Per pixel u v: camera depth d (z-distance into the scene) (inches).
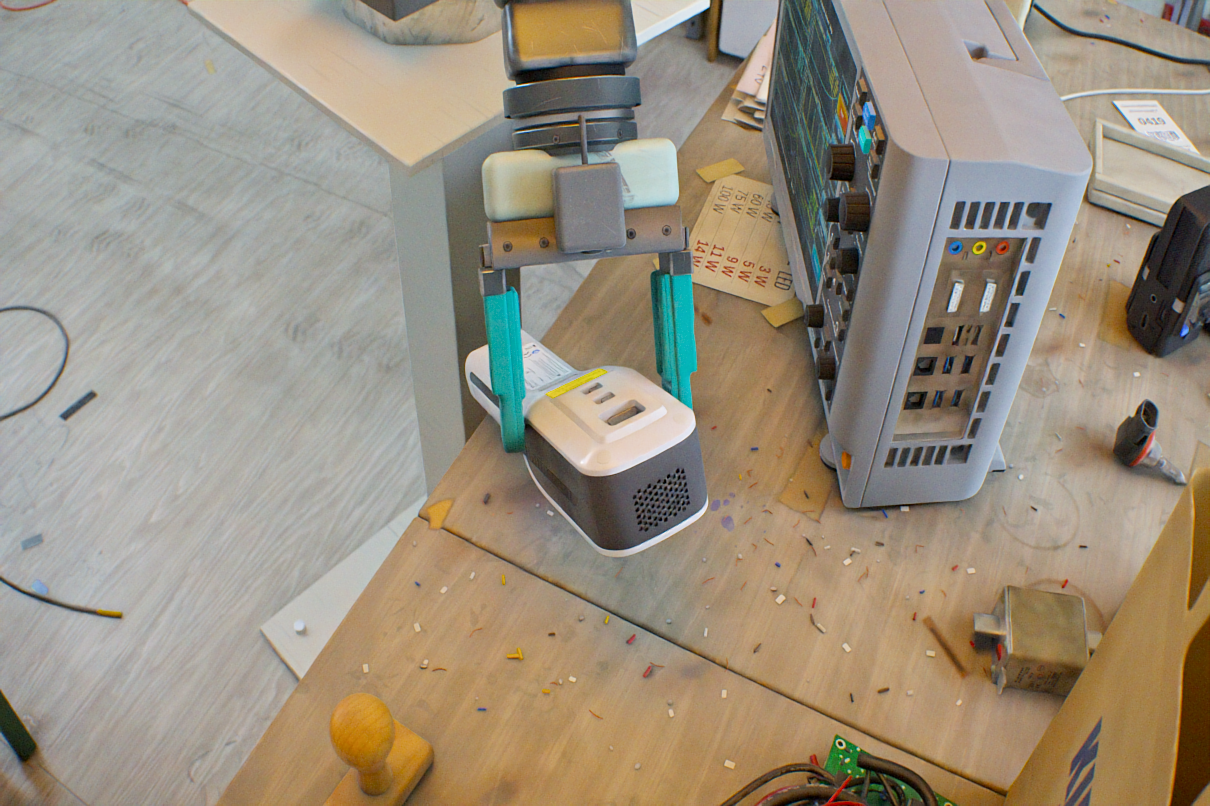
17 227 92.05
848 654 23.69
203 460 75.53
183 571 69.43
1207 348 30.53
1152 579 15.54
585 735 22.28
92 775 59.64
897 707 22.85
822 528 25.89
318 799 21.06
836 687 23.15
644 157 20.55
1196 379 29.64
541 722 22.44
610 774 21.74
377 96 34.75
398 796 20.60
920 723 22.60
